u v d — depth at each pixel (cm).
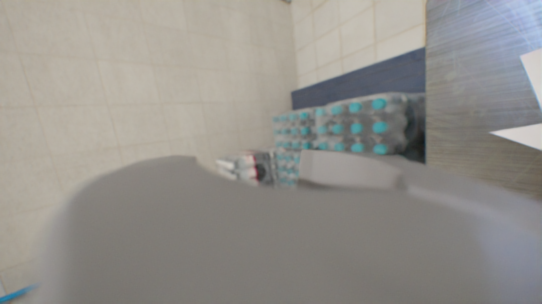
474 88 18.5
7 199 62.2
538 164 16.3
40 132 66.0
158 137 88.7
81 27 71.3
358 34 99.6
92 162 74.7
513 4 15.8
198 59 98.6
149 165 5.0
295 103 133.7
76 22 70.4
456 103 19.8
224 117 109.0
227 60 108.8
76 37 70.6
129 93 81.2
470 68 18.5
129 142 81.9
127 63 80.3
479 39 17.7
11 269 63.3
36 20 64.5
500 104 17.4
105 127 76.7
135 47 81.8
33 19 64.0
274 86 131.5
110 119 77.6
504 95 17.1
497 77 17.2
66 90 69.5
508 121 17.2
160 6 87.0
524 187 17.1
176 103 92.9
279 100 134.9
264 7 123.4
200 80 99.7
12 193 62.8
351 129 51.3
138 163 5.9
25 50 63.3
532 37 15.3
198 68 98.8
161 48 87.9
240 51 113.7
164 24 88.3
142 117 84.4
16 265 64.0
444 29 19.5
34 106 65.0
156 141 88.2
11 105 61.9
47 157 67.3
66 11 68.7
